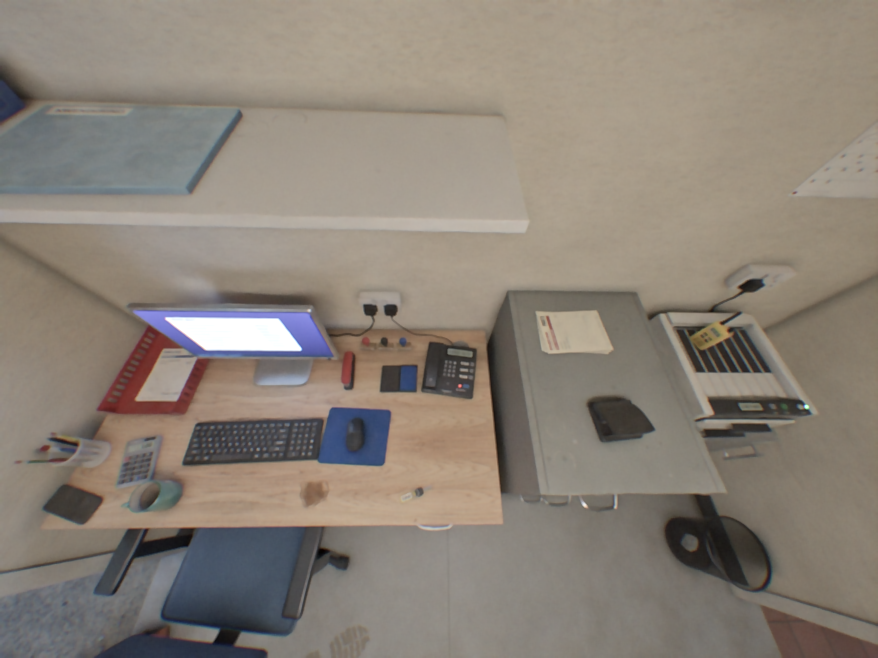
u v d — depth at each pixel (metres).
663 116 0.540
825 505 1.062
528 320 0.939
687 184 0.660
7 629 1.234
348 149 0.456
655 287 0.996
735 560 1.329
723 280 0.965
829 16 0.427
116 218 0.372
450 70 0.478
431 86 0.497
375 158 0.446
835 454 1.037
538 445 0.740
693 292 1.023
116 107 0.478
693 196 0.687
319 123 0.496
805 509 1.119
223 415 1.028
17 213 0.364
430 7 0.416
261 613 0.955
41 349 0.871
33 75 0.480
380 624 1.280
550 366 0.856
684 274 0.937
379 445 0.990
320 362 1.146
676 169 0.629
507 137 0.493
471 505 0.911
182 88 0.497
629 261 0.882
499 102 0.518
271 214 0.371
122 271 0.905
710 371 0.985
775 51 0.460
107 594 0.821
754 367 0.999
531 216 0.734
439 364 1.114
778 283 0.923
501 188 0.416
